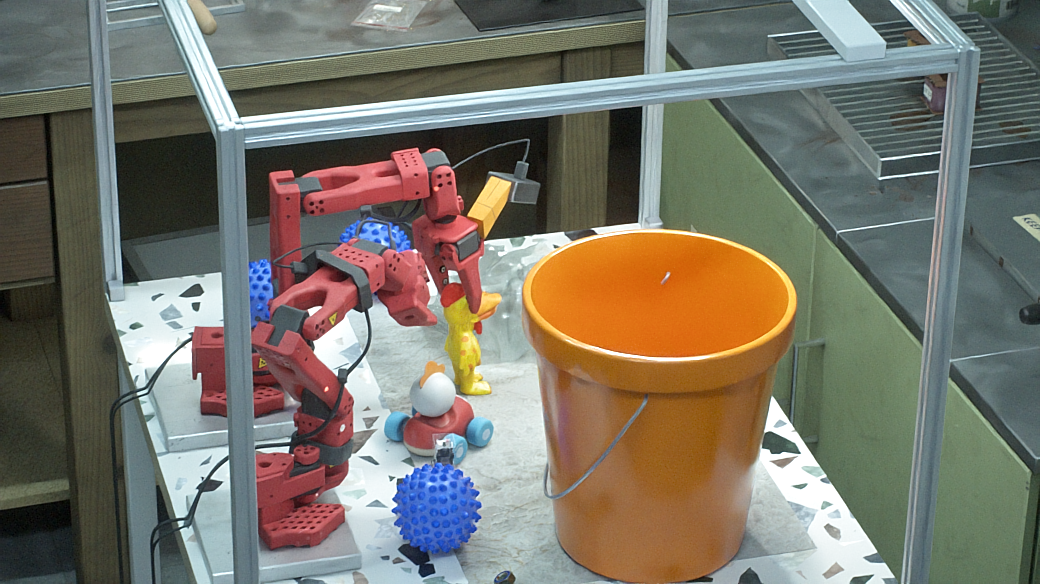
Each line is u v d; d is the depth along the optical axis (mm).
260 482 2865
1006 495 3180
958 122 2562
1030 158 3708
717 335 2941
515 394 3182
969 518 3282
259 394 3106
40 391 4523
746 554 2920
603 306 2940
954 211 2611
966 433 3258
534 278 2840
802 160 3702
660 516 2815
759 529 2959
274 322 2812
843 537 2950
